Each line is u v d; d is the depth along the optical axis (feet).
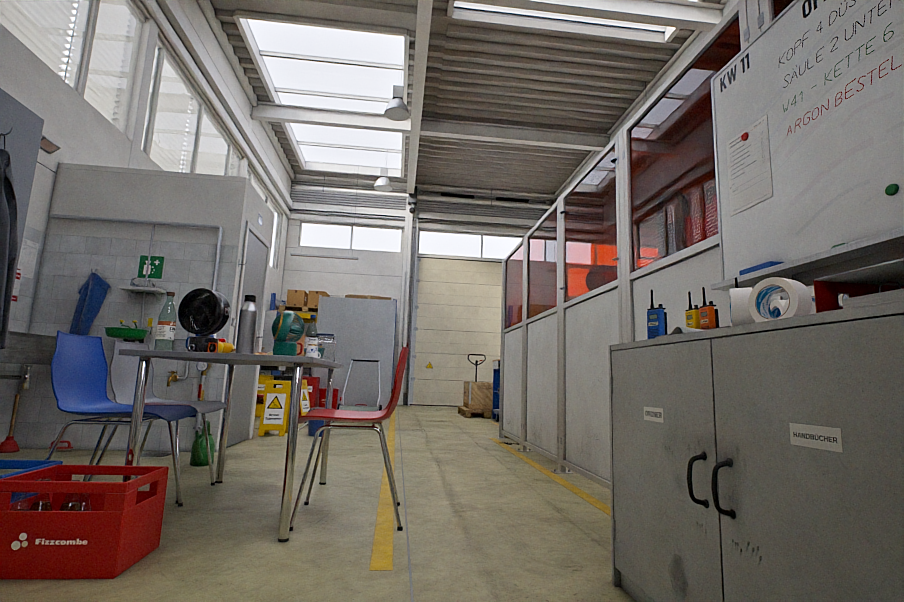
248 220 14.791
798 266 4.766
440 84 28.290
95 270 13.485
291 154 38.436
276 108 30.733
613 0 21.092
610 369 5.663
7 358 10.654
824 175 4.696
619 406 5.393
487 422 26.035
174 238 13.895
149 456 12.142
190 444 13.080
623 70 26.639
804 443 2.945
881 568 2.449
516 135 32.327
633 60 25.771
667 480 4.381
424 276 42.009
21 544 4.966
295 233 41.517
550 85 28.062
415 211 42.484
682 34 23.517
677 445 4.257
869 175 4.240
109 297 13.427
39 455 11.728
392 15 23.360
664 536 4.380
